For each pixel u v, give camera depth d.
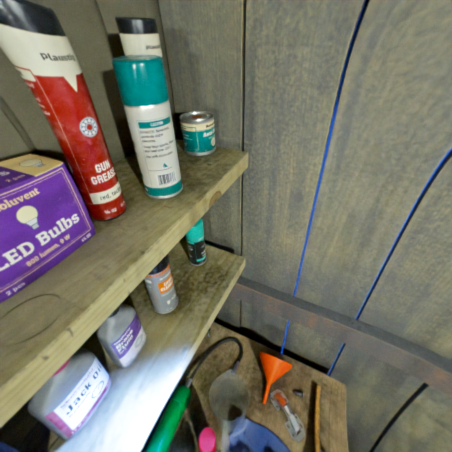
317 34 0.458
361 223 0.618
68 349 0.272
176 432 0.845
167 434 0.802
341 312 0.818
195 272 0.751
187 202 0.431
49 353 0.255
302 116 0.543
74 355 0.441
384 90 0.459
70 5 0.425
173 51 0.591
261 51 0.510
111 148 0.538
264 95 0.554
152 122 0.366
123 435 0.477
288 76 0.513
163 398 0.519
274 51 0.500
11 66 0.378
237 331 1.201
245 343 1.049
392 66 0.441
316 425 0.831
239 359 0.990
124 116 0.546
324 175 0.593
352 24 0.435
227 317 1.170
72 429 0.470
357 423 1.144
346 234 0.653
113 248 0.351
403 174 0.518
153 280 0.573
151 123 0.366
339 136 0.532
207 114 0.563
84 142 0.326
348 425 1.192
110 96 0.505
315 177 0.605
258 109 0.577
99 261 0.334
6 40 0.269
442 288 0.622
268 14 0.474
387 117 0.478
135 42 0.373
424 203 0.532
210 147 0.572
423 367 0.739
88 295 0.293
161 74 0.346
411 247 0.595
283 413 0.868
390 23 0.422
